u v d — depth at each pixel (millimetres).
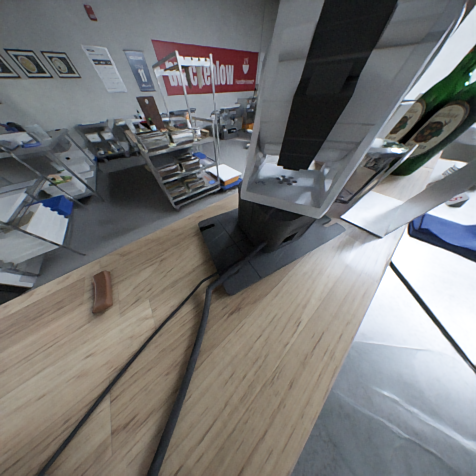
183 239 179
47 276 1220
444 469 135
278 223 98
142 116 3436
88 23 2289
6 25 1940
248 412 81
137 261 158
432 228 345
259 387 87
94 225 1690
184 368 95
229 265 129
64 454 73
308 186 107
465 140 1537
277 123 72
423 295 245
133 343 105
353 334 104
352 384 175
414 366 184
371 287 127
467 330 208
